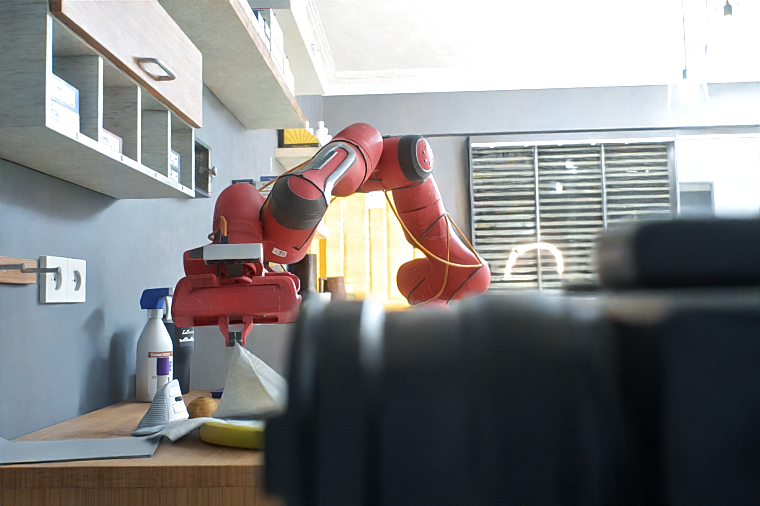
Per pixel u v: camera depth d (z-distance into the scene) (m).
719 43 4.885
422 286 1.711
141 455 0.942
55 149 1.061
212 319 1.141
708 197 5.335
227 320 1.122
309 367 0.142
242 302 1.136
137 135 1.241
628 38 4.755
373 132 1.487
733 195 5.339
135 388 1.640
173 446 1.010
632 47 4.928
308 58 3.076
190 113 1.485
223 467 0.887
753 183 5.338
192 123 1.525
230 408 1.119
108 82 1.226
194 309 1.120
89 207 1.425
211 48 1.949
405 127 5.395
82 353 1.380
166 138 1.399
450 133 5.376
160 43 1.313
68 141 1.011
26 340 1.180
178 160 1.521
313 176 1.230
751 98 5.290
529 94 5.369
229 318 1.137
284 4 2.555
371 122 5.410
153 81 1.271
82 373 1.378
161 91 1.312
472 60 5.129
